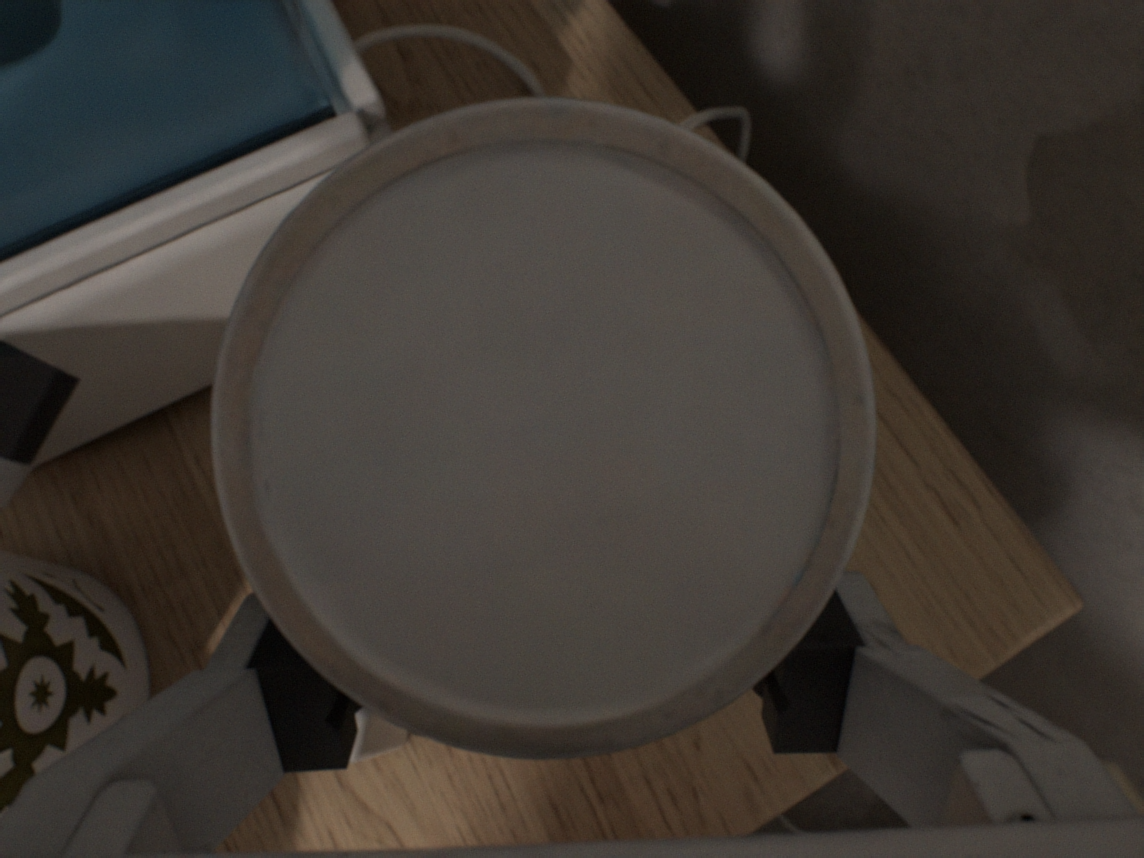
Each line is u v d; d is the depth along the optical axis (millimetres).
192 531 289
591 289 77
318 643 79
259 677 93
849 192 358
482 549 80
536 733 80
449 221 76
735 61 386
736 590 81
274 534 79
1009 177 271
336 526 79
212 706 88
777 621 79
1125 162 229
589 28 354
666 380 78
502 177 76
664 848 61
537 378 78
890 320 381
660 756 259
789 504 80
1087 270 262
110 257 216
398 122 342
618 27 354
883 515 281
